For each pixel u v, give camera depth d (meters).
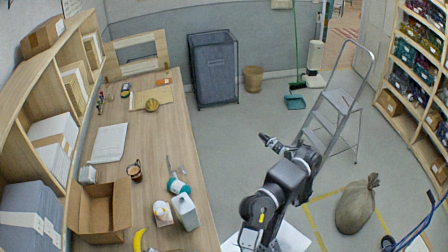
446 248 1.264
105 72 1.946
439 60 1.646
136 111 1.699
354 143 2.592
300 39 3.251
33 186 0.527
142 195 1.195
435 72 1.858
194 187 1.228
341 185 2.201
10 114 0.429
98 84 2.026
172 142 1.463
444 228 1.494
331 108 3.064
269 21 2.973
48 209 0.547
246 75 3.156
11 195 0.490
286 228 1.464
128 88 1.902
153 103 1.633
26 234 0.408
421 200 1.886
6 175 0.537
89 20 1.250
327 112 3.006
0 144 0.351
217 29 2.907
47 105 0.814
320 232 1.871
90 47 1.216
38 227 0.454
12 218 0.430
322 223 1.932
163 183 1.249
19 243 0.378
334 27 5.511
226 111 3.080
